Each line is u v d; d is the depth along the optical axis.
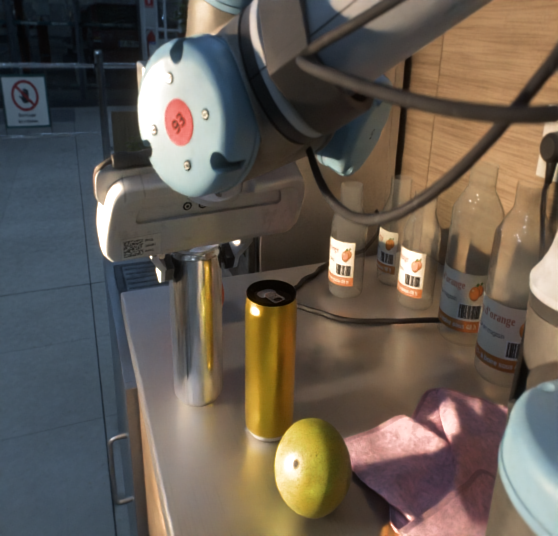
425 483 0.494
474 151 0.170
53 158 5.755
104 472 1.806
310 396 0.612
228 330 0.737
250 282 0.875
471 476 0.479
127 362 0.974
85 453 1.882
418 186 1.014
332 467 0.431
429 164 0.979
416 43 0.215
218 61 0.230
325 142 0.334
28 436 1.948
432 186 0.183
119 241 0.456
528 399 0.217
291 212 0.527
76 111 8.654
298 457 0.435
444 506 0.448
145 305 0.793
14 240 3.633
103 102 3.790
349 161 0.341
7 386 2.206
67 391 2.189
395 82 0.988
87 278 3.141
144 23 8.771
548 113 0.137
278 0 0.221
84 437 1.953
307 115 0.235
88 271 3.228
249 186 0.473
